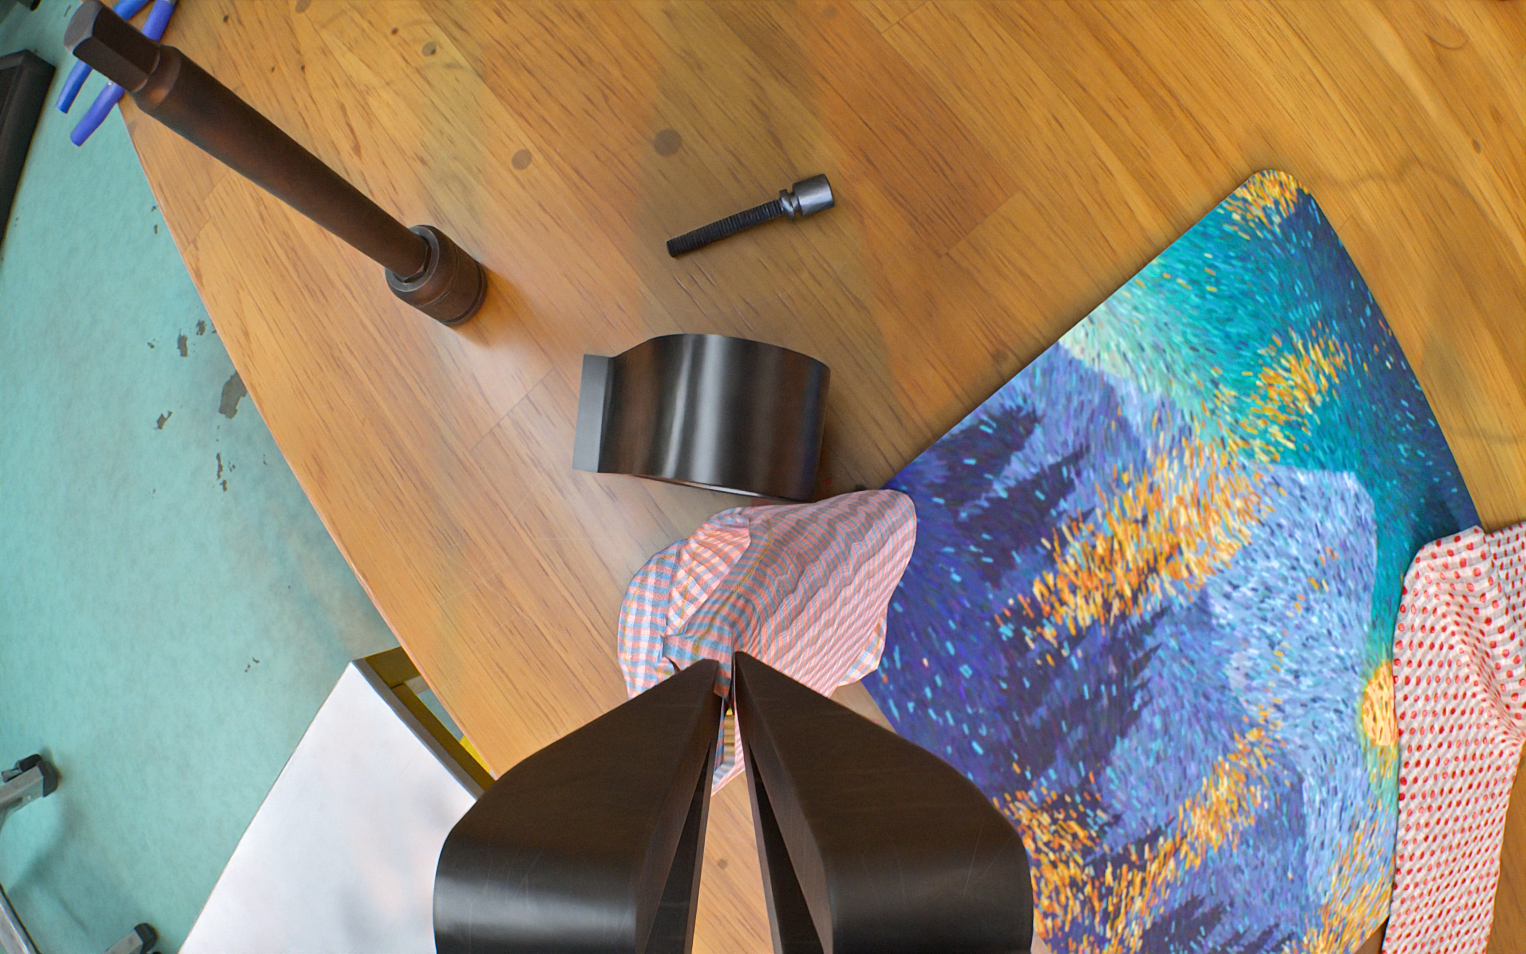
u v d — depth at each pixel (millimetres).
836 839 73
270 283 292
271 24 293
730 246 289
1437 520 279
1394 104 286
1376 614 279
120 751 1201
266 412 291
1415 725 274
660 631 282
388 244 220
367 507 290
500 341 290
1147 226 287
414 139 291
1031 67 288
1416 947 276
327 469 290
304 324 291
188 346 1206
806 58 289
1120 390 282
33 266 1218
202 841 1196
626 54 290
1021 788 281
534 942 65
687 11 290
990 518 282
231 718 1197
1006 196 288
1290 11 287
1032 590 281
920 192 288
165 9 287
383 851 465
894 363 287
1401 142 285
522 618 288
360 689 466
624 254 289
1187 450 281
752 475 230
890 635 282
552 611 288
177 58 114
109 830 1200
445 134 291
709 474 229
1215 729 280
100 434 1208
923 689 282
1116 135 287
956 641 282
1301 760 279
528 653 288
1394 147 285
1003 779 281
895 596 282
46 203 1219
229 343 292
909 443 287
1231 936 278
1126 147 287
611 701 288
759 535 188
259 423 1202
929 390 287
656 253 289
